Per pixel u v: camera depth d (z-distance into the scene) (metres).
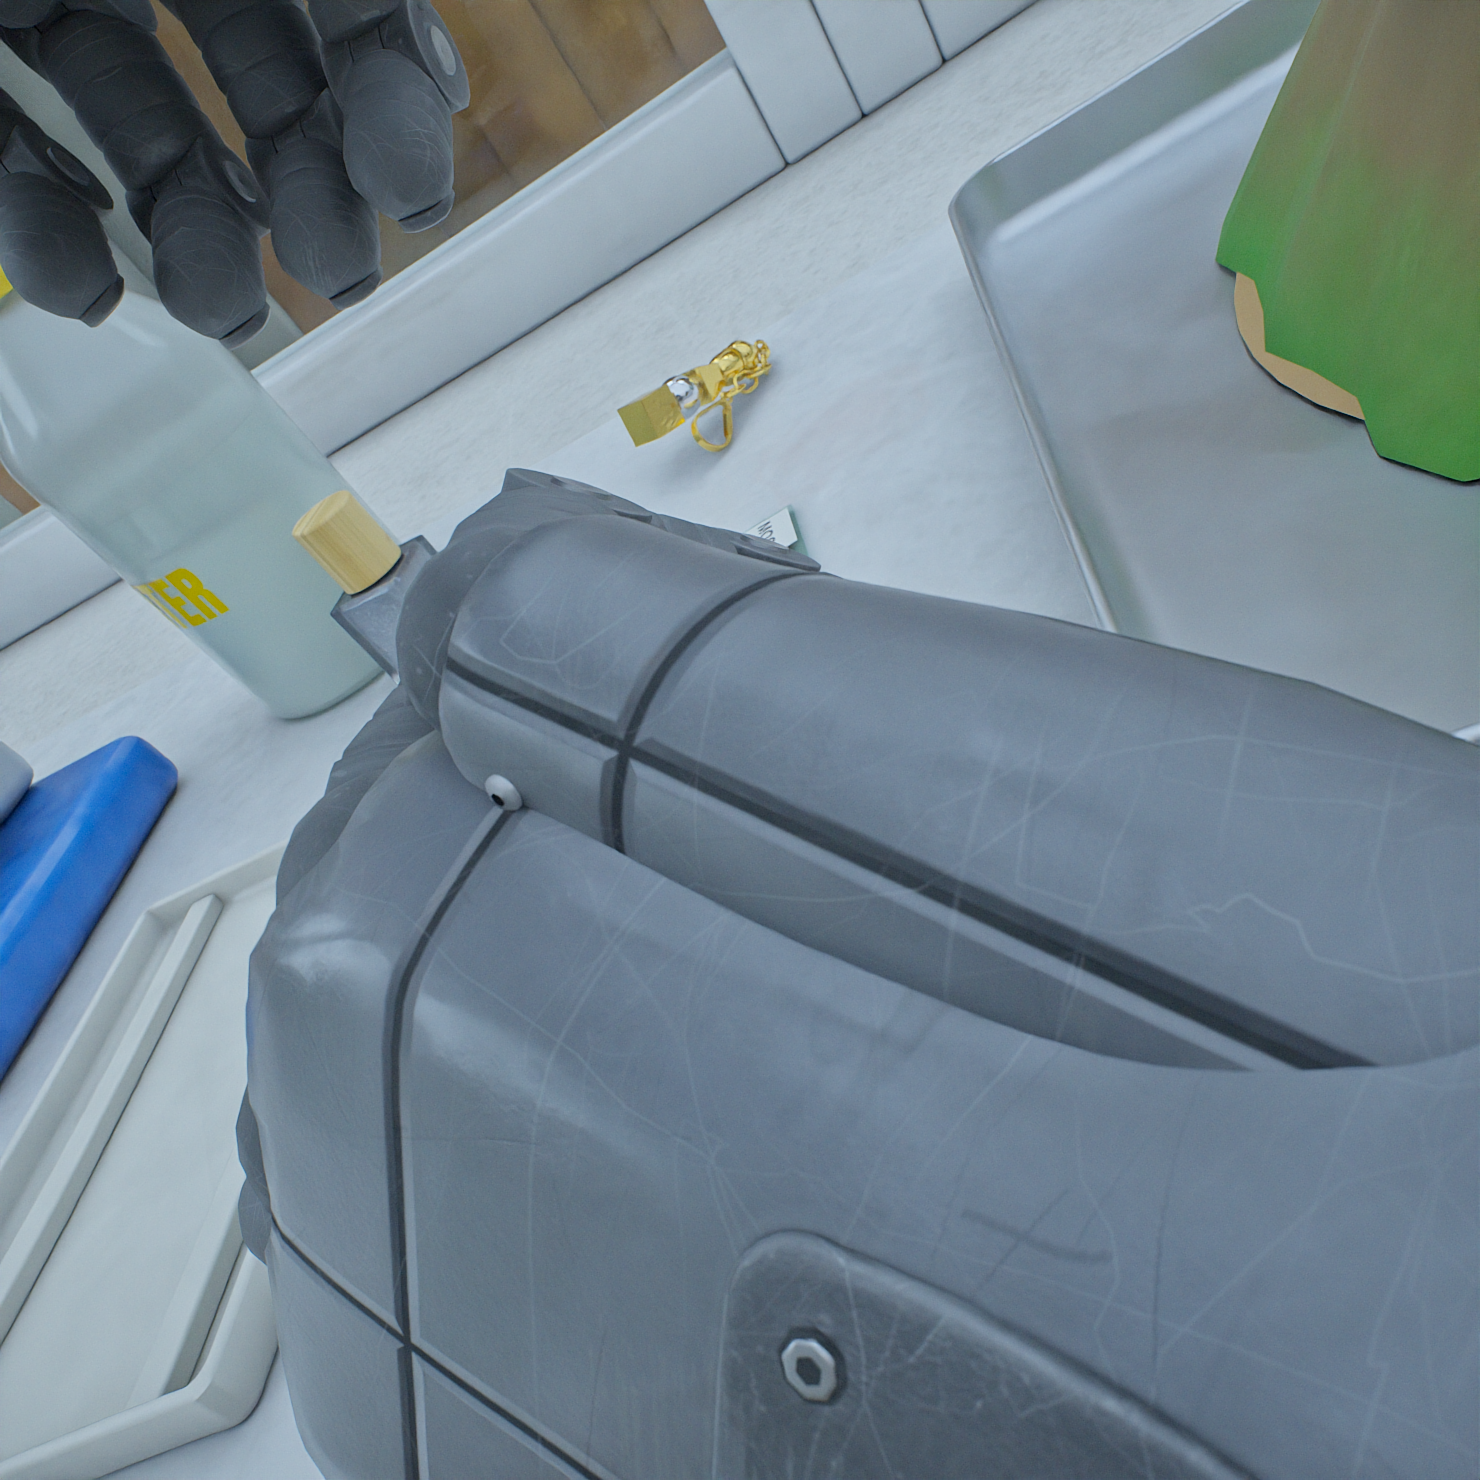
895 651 0.061
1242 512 0.228
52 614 0.857
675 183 0.671
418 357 0.735
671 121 0.652
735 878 0.062
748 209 0.653
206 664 0.528
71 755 0.537
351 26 0.168
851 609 0.064
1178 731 0.055
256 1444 0.203
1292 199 0.265
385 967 0.069
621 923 0.065
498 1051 0.065
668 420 0.385
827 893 0.059
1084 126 0.359
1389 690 0.183
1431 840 0.051
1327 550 0.210
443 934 0.068
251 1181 0.089
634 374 0.564
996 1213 0.053
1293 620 0.203
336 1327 0.081
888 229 0.513
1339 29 0.252
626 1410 0.065
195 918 0.336
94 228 0.169
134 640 0.708
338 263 0.173
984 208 0.369
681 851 0.064
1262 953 0.051
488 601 0.069
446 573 0.074
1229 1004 0.051
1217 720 0.056
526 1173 0.065
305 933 0.074
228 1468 0.203
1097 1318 0.050
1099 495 0.256
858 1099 0.057
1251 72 0.351
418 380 0.744
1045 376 0.303
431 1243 0.071
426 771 0.076
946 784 0.057
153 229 0.176
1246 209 0.284
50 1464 0.212
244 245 0.176
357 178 0.166
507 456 0.581
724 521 0.354
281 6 0.176
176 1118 0.279
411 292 0.711
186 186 0.176
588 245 0.692
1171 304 0.296
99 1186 0.277
